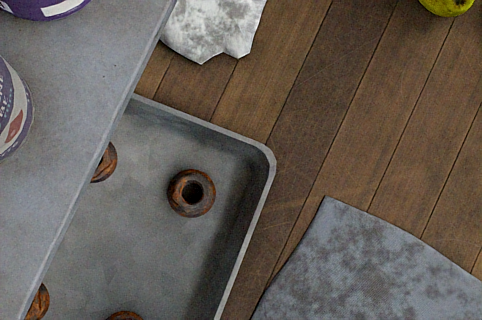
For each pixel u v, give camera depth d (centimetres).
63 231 62.5
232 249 97.2
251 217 95.5
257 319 99.3
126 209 99.0
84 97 61.9
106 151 96.3
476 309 100.6
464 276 100.7
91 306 98.2
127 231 98.9
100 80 62.0
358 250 100.3
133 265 98.7
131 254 98.8
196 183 97.6
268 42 101.3
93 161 61.8
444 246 101.0
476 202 101.4
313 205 100.5
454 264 100.7
